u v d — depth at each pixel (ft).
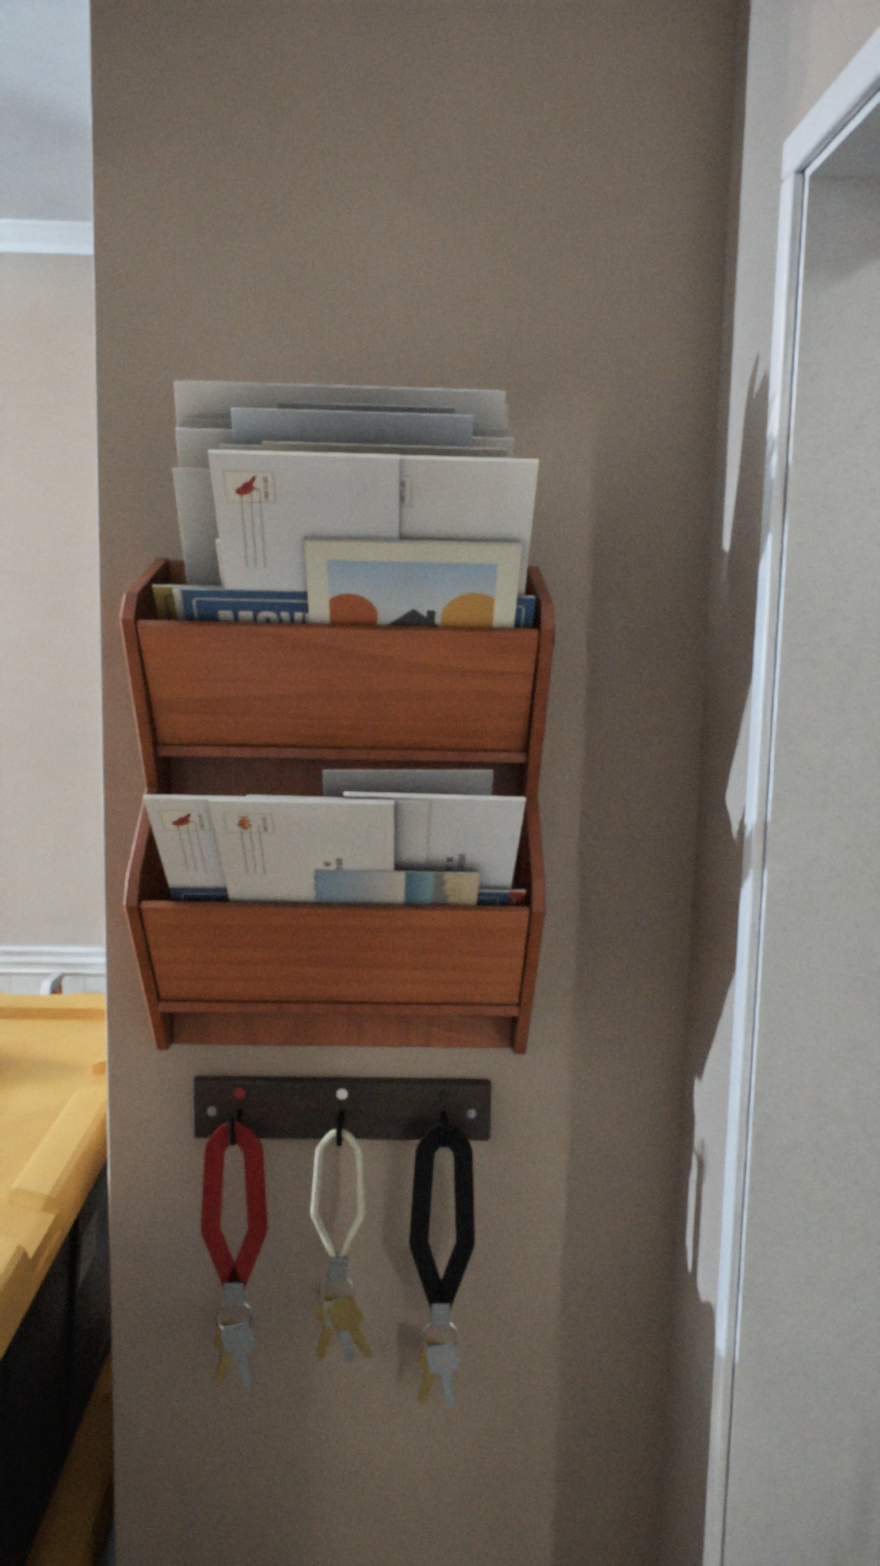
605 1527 3.373
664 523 2.997
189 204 2.862
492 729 2.838
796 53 2.390
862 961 2.526
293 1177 3.204
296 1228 3.224
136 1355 3.261
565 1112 3.202
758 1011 2.535
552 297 2.915
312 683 2.737
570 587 3.012
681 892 3.128
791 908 2.506
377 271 2.895
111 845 3.068
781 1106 2.565
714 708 2.944
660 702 3.058
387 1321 3.269
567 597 3.015
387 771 2.621
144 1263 3.225
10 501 11.118
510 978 2.901
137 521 2.959
